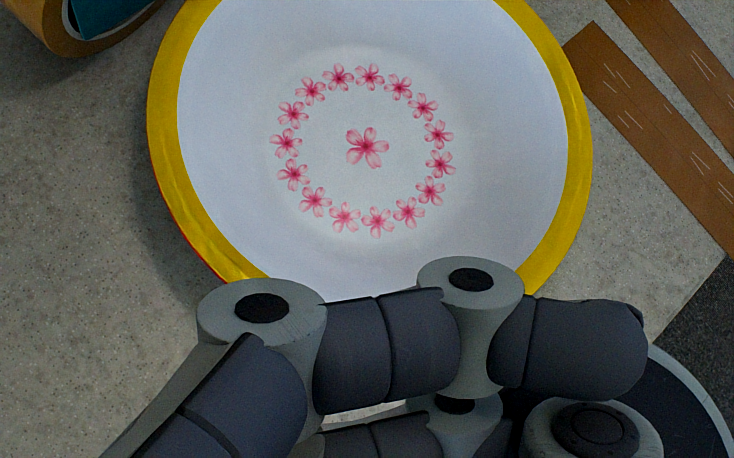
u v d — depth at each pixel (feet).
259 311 0.405
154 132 1.009
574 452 0.432
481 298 0.436
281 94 1.221
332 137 1.219
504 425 0.481
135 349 1.072
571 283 1.261
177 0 1.250
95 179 1.130
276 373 0.368
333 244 1.165
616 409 0.467
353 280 1.089
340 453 0.452
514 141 1.224
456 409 0.489
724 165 1.413
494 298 0.436
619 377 0.419
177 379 0.363
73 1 0.972
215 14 1.097
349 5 1.234
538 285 1.073
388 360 0.412
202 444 0.311
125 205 1.130
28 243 1.079
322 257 1.125
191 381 0.356
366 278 1.104
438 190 1.234
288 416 0.365
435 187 1.234
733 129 1.447
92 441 1.021
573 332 0.423
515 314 0.434
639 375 0.430
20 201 1.094
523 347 0.428
